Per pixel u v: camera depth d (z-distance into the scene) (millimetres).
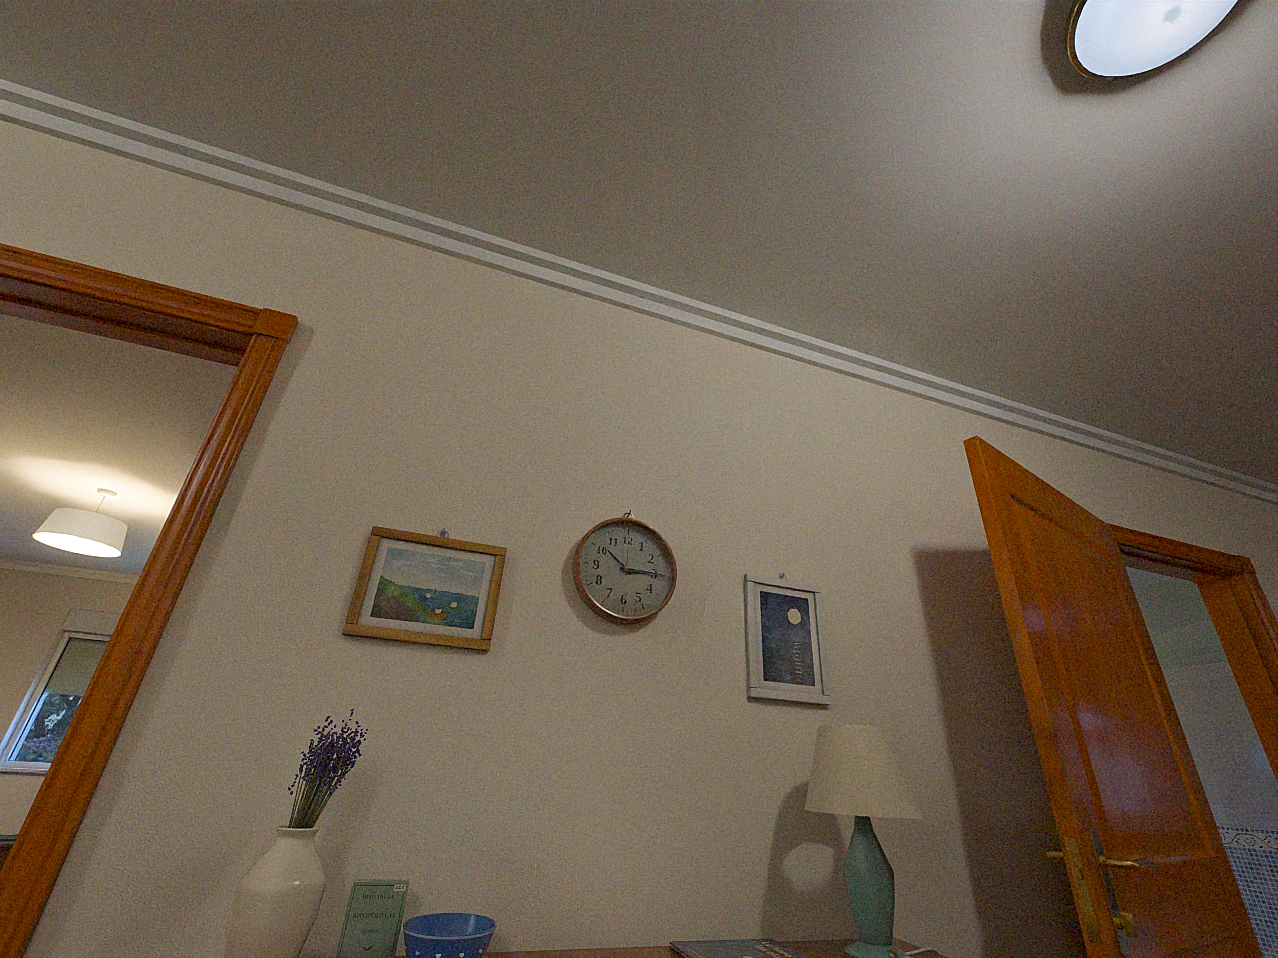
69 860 916
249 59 1306
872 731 1233
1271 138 1347
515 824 1148
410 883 1052
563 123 1400
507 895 1095
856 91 1302
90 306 1307
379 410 1413
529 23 1215
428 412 1456
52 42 1295
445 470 1407
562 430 1572
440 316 1589
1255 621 2368
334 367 1419
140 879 935
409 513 1333
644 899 1172
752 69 1272
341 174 1553
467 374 1542
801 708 1473
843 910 1299
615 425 1641
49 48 1307
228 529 1190
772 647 1507
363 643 1189
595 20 1204
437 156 1493
